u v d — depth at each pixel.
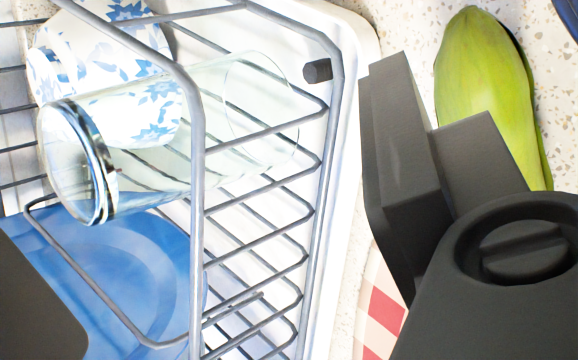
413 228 0.051
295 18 0.317
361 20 0.280
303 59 0.322
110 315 0.404
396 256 0.054
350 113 0.289
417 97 0.070
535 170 0.222
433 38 0.264
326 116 0.322
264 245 0.406
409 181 0.052
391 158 0.057
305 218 0.321
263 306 0.431
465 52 0.210
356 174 0.314
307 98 0.306
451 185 0.064
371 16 0.285
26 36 0.476
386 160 0.057
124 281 0.428
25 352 0.099
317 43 0.311
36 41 0.398
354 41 0.274
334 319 0.377
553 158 0.242
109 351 0.381
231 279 0.453
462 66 0.212
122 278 0.430
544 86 0.236
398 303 0.329
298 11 0.314
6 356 0.096
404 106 0.066
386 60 0.080
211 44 0.352
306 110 0.333
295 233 0.376
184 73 0.235
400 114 0.064
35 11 0.472
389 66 0.078
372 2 0.282
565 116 0.234
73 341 0.110
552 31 0.228
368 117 0.070
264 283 0.322
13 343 0.098
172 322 0.386
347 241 0.342
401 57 0.079
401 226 0.051
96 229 0.461
